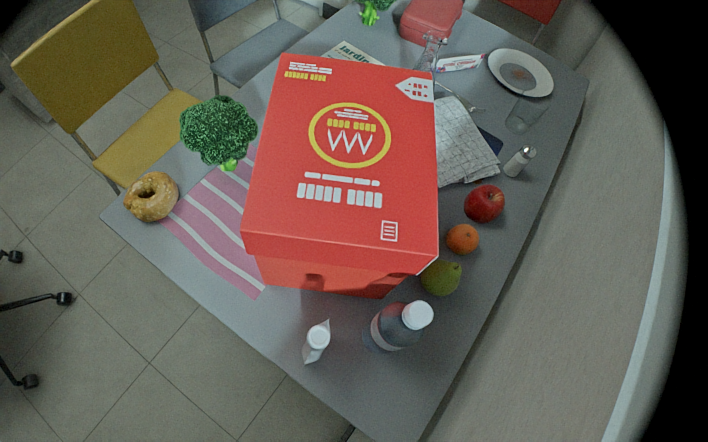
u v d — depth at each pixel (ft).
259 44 4.103
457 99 2.464
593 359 1.046
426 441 1.852
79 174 5.070
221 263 2.056
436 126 2.378
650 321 0.919
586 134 2.497
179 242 2.103
